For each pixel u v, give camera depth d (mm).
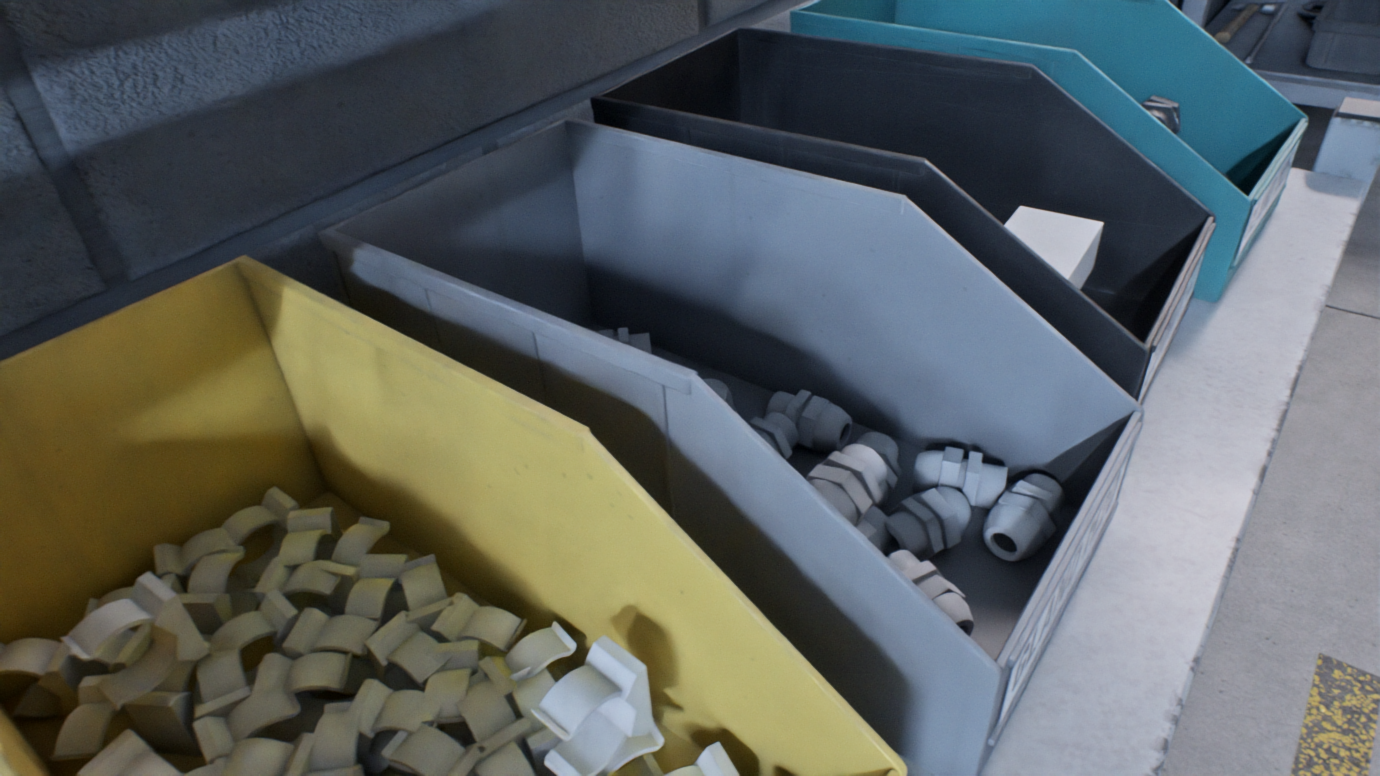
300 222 474
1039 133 514
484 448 304
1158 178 490
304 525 376
